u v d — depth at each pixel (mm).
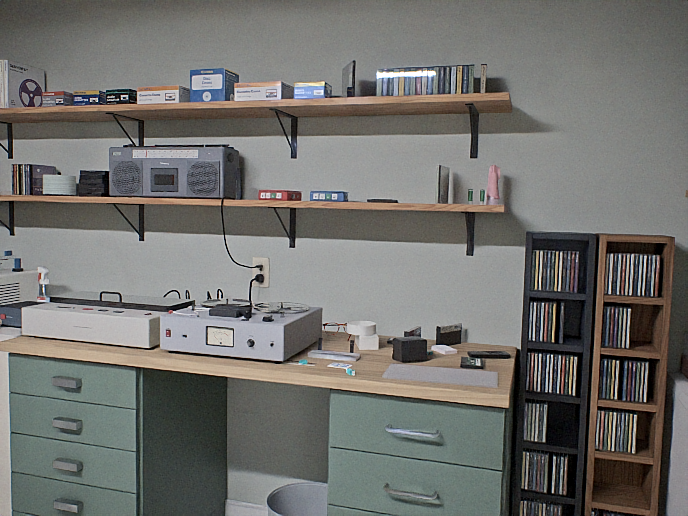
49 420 1971
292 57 2259
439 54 2105
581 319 1986
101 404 1918
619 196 1972
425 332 2187
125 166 2269
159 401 1975
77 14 2513
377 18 2158
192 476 2193
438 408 1600
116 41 2469
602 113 1970
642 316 1959
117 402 1890
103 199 2255
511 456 2057
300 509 2143
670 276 1778
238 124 2340
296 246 2306
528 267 1891
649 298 1799
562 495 1923
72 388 1936
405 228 2181
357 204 1977
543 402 2066
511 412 1792
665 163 1927
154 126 2446
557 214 2031
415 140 2149
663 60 1909
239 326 1782
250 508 2432
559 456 1919
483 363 1839
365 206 1970
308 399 2336
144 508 1924
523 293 1901
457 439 1591
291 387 2353
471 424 1578
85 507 1954
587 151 1991
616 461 2012
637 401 1839
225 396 2404
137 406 1881
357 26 2180
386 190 2192
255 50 2299
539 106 2023
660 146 1928
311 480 2356
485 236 2103
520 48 2028
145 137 2461
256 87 2120
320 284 2289
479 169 2093
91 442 1929
